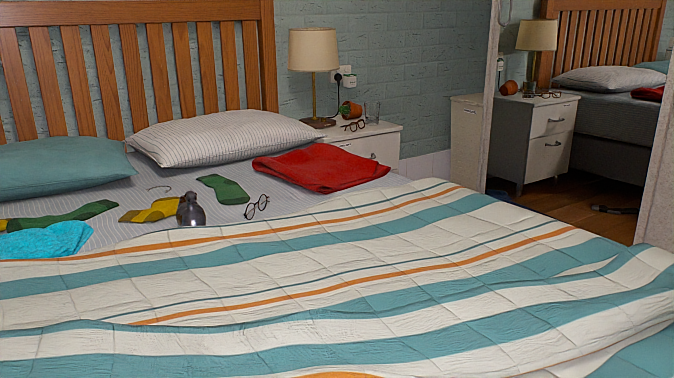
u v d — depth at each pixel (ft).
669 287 2.824
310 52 7.144
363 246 3.614
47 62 5.946
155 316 2.859
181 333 2.591
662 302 2.729
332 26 8.041
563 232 3.767
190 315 2.864
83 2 5.948
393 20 8.635
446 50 9.455
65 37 5.974
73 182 4.911
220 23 6.898
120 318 2.845
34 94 6.134
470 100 9.211
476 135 9.199
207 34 6.842
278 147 6.152
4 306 2.974
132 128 6.847
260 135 5.993
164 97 6.768
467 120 9.319
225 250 3.558
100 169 4.999
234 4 6.896
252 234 3.827
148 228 4.232
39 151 5.013
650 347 2.621
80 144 5.339
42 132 6.290
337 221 4.062
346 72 8.283
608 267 3.166
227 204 4.673
